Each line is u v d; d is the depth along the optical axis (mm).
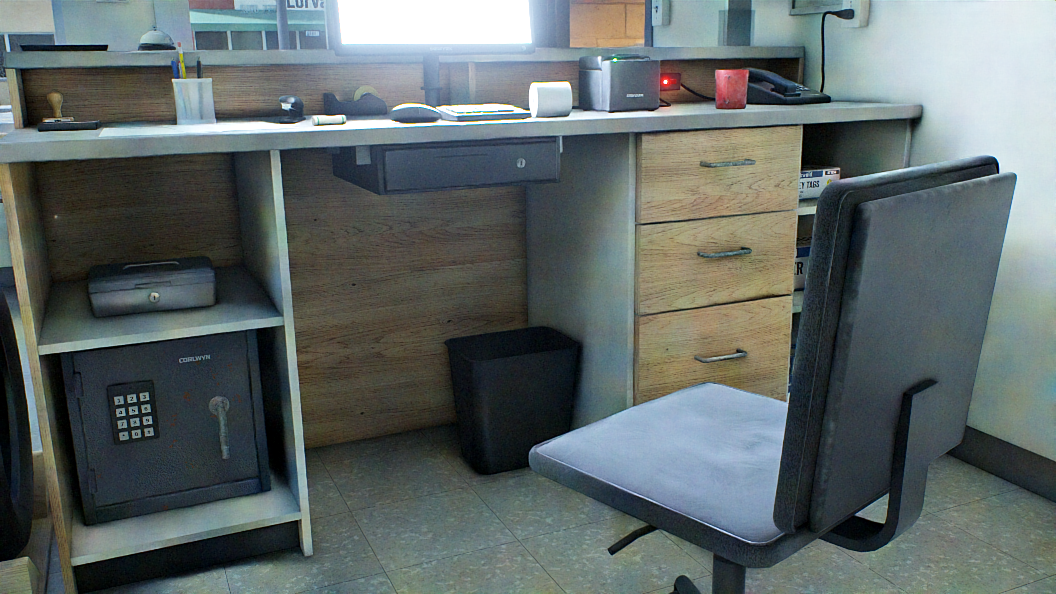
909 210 1030
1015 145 2176
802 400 1051
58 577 1935
